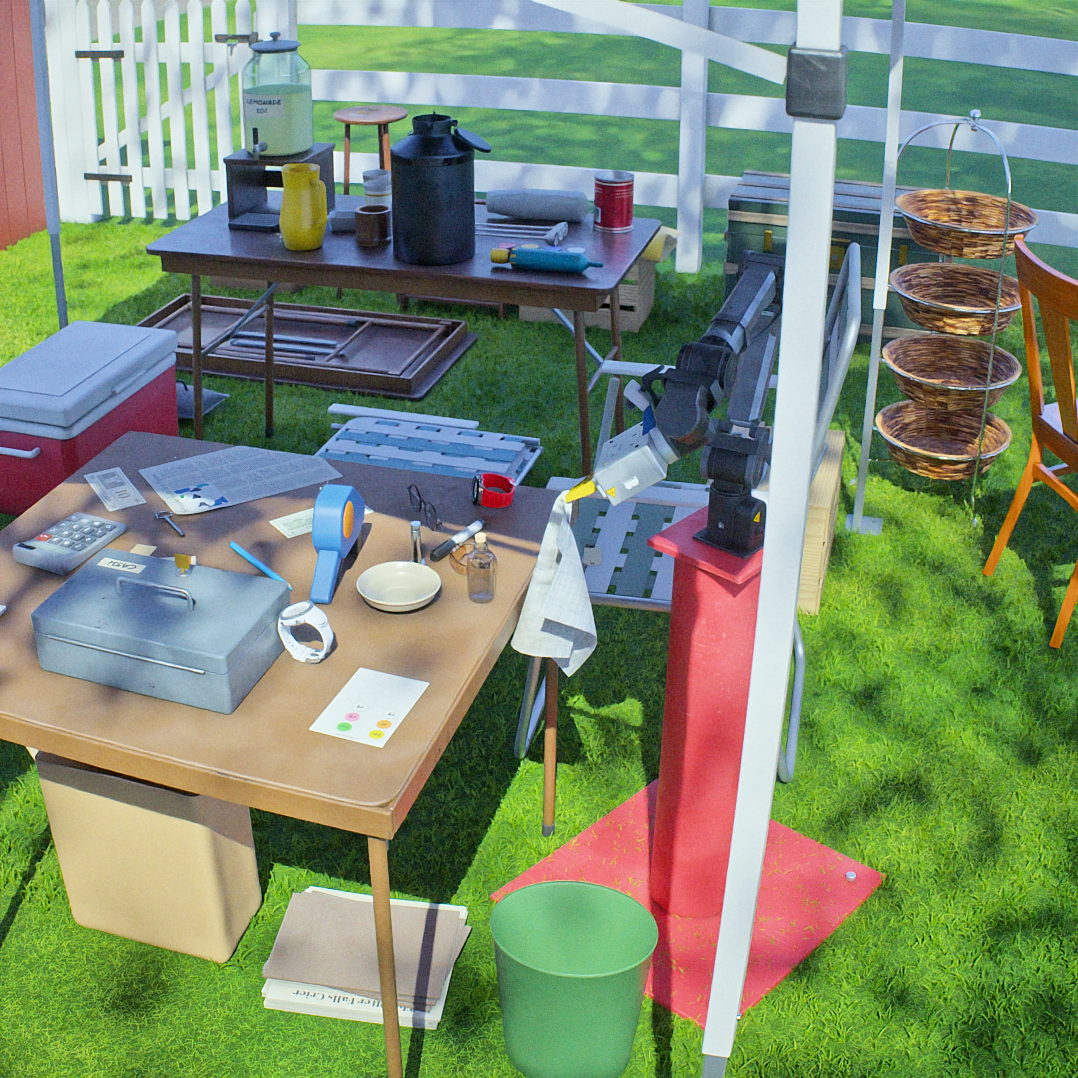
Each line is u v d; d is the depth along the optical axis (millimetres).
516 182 5875
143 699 1780
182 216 6299
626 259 3396
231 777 1642
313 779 1634
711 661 2136
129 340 3999
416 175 3278
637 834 2563
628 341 4949
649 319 5120
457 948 2264
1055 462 4029
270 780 1631
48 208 4093
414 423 4119
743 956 1264
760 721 1158
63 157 6412
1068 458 3126
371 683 1821
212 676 1734
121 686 1794
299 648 1881
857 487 3637
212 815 2161
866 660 3086
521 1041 1993
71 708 1755
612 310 3716
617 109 5623
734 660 2133
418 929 2297
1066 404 3066
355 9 5799
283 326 5106
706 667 2142
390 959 1723
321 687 1814
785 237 4872
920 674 3044
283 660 1872
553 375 4696
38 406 3585
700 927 2320
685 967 2231
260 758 1671
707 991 2176
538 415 4380
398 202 3338
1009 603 3308
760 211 4865
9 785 2662
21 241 6185
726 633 2112
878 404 4447
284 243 3502
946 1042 2031
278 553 2144
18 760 2742
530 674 2679
